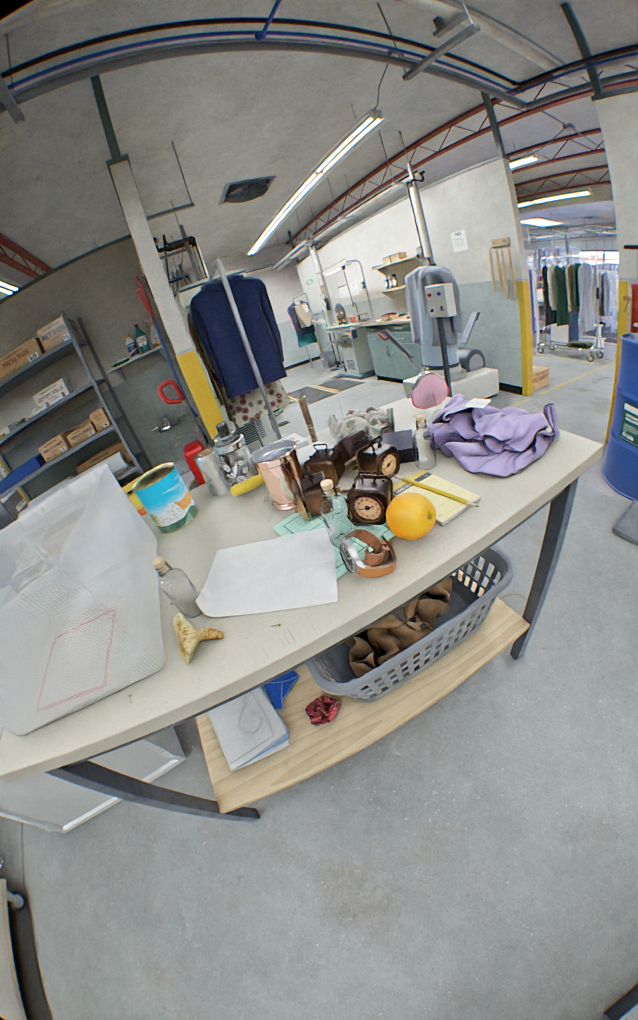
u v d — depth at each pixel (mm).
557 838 504
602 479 1618
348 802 769
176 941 391
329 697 825
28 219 1308
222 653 354
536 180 3015
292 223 4594
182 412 2650
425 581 388
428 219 2542
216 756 746
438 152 2043
